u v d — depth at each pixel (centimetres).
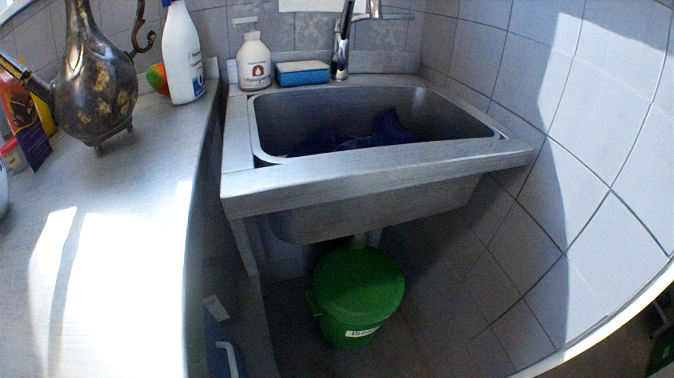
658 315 65.5
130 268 14.9
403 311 102.2
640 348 56.9
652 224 15.8
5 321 7.7
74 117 20.1
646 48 10.9
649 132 14.8
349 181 28.0
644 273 16.6
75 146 29.5
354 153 30.8
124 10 34.1
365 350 90.5
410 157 30.6
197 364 12.2
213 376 38.0
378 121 57.5
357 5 51.0
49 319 9.9
